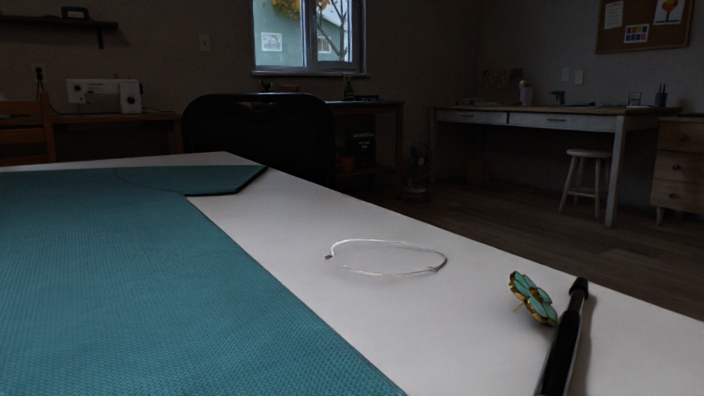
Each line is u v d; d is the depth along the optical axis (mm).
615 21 3384
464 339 189
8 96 2717
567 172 3885
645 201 3360
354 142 3684
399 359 175
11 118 2379
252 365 164
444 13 4266
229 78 3361
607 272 2221
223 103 1102
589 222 3072
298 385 153
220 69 3316
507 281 246
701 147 2663
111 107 3004
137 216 368
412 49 4154
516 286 199
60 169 639
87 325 194
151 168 610
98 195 448
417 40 4164
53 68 2805
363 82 3953
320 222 363
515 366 170
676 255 2442
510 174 4405
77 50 2851
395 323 202
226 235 321
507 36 4241
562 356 160
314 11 3671
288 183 523
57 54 2802
